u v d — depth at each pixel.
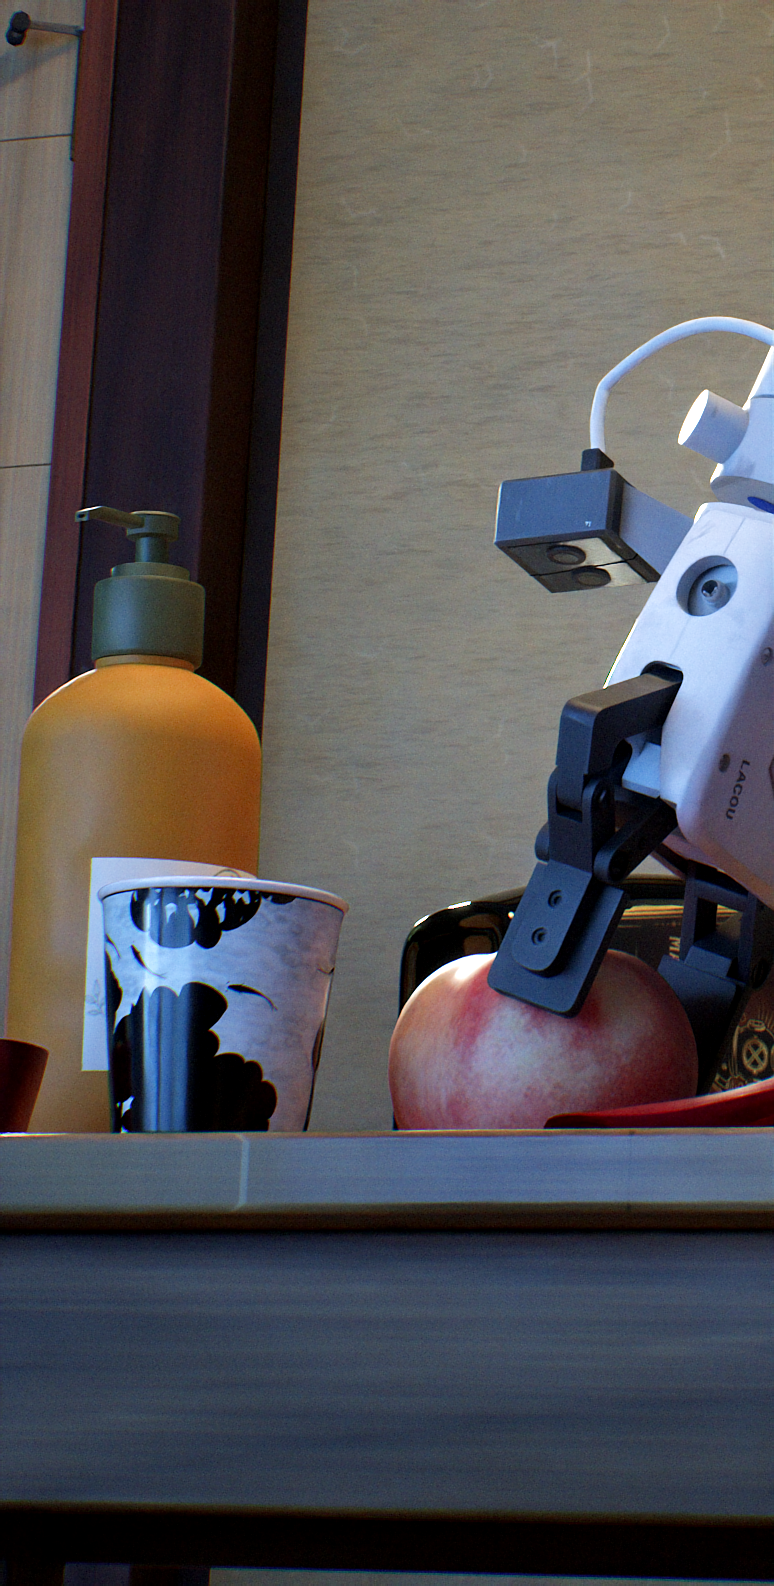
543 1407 1.209
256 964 1.350
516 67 2.931
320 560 2.888
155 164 2.935
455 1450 1.214
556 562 1.466
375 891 2.817
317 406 2.917
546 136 2.911
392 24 2.970
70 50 2.998
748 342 2.827
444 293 2.907
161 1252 1.257
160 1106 1.343
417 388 2.896
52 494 2.899
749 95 2.870
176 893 1.351
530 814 2.795
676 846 1.415
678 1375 1.199
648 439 2.833
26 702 2.885
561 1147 1.189
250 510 2.913
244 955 1.349
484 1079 1.363
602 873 1.355
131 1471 1.244
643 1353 1.204
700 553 1.397
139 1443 1.245
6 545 2.919
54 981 1.465
